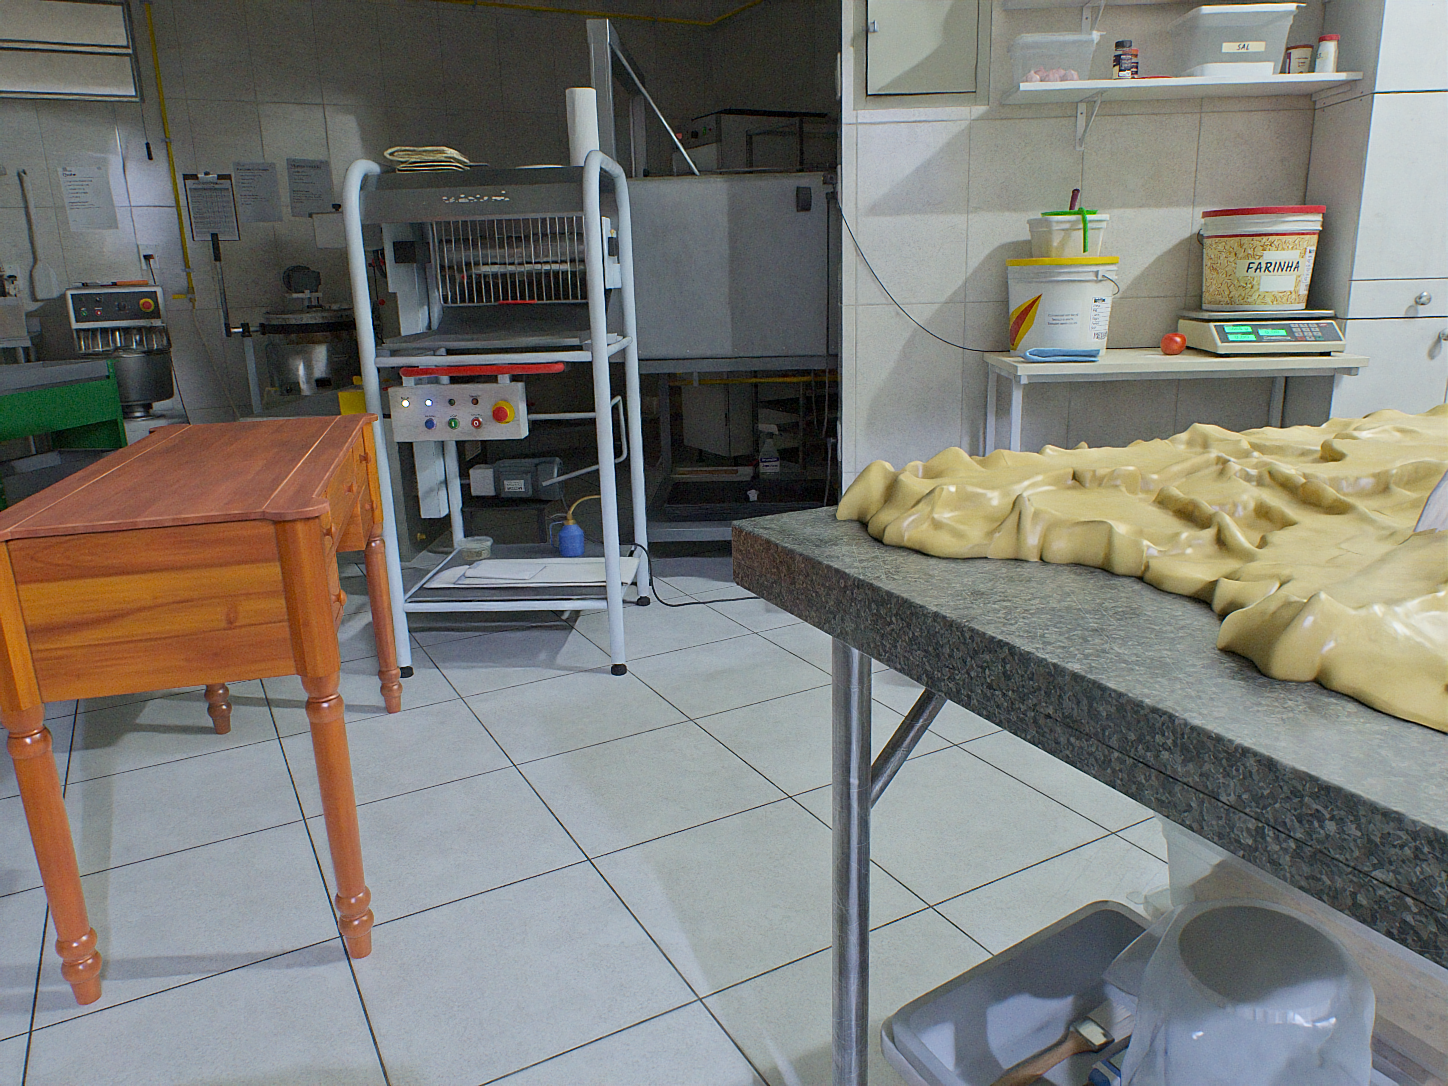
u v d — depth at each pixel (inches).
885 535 34.11
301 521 57.80
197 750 96.26
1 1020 61.17
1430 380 110.28
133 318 187.66
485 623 129.07
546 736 97.05
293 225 215.85
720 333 132.60
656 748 93.93
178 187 204.34
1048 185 118.10
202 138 204.48
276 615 59.60
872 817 81.06
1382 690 21.04
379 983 63.62
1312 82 106.21
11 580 55.47
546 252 119.93
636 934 67.64
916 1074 39.51
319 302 221.57
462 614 132.78
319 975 64.50
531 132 235.36
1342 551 28.67
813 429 208.61
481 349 240.70
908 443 126.70
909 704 101.58
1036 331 112.26
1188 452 44.84
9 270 193.70
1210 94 112.63
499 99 230.38
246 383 218.10
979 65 115.12
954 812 81.40
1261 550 29.08
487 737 97.21
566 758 92.53
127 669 58.31
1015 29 113.91
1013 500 35.51
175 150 202.71
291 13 207.17
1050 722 24.23
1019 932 66.59
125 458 76.04
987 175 118.09
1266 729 20.20
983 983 42.67
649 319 132.51
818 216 128.29
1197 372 109.27
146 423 187.18
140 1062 57.58
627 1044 57.99
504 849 78.15
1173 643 24.84
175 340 209.94
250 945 67.62
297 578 58.53
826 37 211.83
